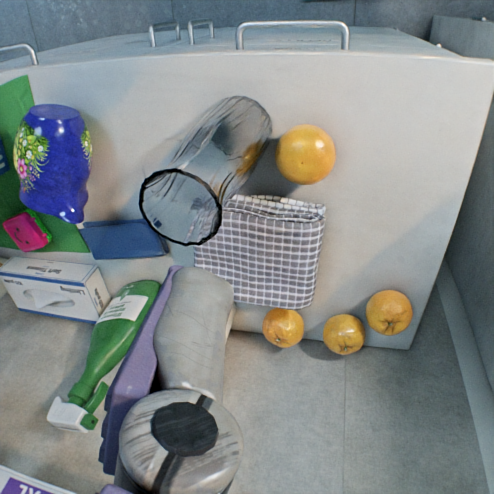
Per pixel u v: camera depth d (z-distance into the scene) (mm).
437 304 688
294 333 550
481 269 608
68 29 1185
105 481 439
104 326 540
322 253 512
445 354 590
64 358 609
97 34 1182
